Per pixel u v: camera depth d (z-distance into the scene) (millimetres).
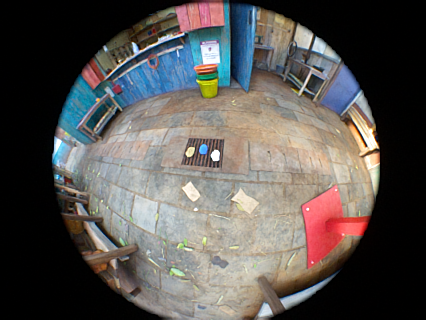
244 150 755
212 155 732
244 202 601
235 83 1308
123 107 1538
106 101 1196
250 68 808
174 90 1343
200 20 300
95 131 960
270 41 1076
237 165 708
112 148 957
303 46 793
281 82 1408
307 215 486
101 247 263
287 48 975
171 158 777
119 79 844
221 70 1006
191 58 838
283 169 664
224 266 423
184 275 390
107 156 910
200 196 640
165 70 971
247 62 794
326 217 433
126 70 771
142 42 992
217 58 837
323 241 351
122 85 970
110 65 749
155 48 601
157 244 498
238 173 683
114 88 954
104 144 1051
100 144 1087
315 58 582
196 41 607
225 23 374
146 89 1242
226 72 1028
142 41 922
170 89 1318
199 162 746
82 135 837
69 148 1664
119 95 1200
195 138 847
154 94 1377
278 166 678
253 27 332
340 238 290
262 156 724
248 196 614
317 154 685
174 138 866
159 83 1177
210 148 785
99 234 340
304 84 887
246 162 713
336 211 422
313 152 698
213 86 970
